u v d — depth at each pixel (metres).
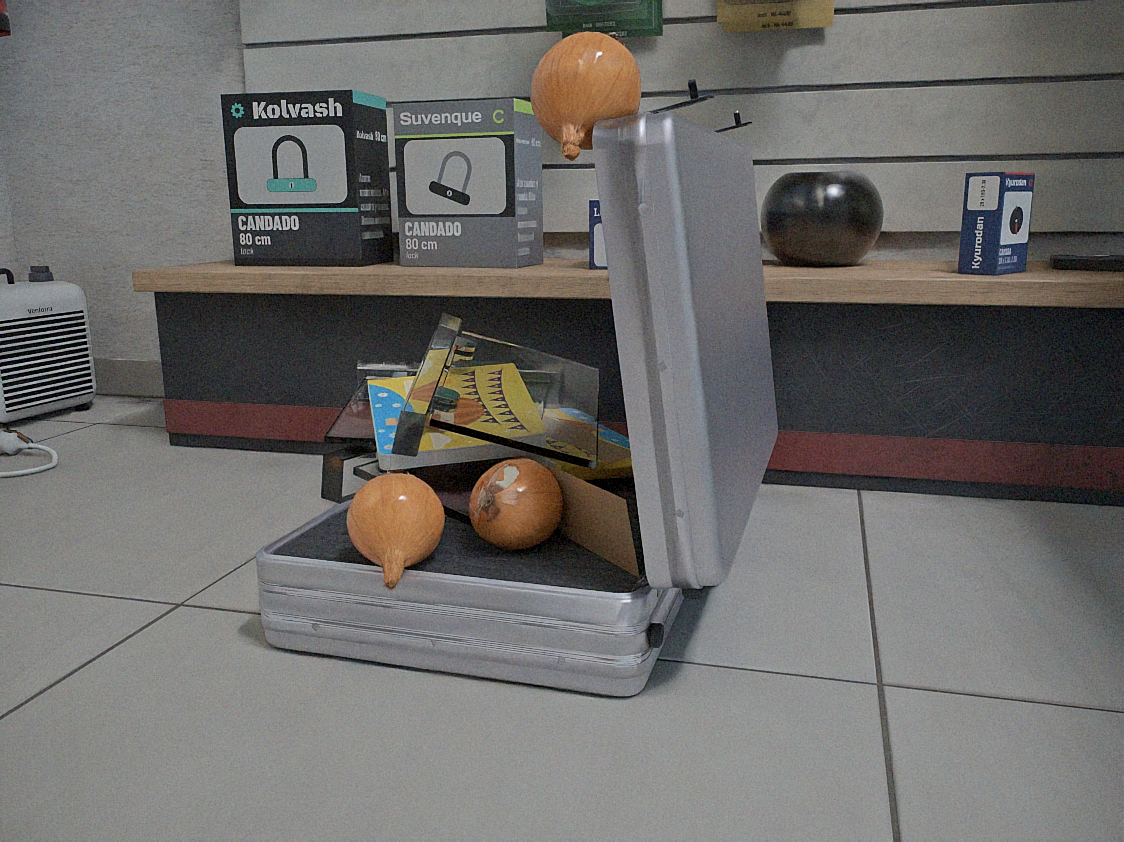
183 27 1.605
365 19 1.502
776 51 1.356
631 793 0.578
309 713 0.673
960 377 1.111
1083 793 0.573
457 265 1.327
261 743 0.636
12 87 1.717
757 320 0.933
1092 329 1.063
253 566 0.945
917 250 1.381
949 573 0.909
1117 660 0.735
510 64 1.458
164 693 0.703
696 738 0.636
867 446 1.153
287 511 1.113
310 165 1.343
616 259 0.612
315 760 0.616
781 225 1.243
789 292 1.111
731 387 0.735
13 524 1.077
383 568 0.696
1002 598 0.851
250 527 1.059
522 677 0.701
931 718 0.658
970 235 1.106
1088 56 1.258
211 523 1.074
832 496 1.147
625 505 0.689
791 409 1.170
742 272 0.849
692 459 0.627
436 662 0.721
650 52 1.401
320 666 0.741
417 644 0.720
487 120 1.267
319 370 1.329
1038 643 0.765
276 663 0.747
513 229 1.287
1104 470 1.089
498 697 0.692
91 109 1.685
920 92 1.319
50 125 1.714
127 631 0.806
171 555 0.976
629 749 0.624
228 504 1.141
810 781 0.588
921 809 0.560
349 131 1.320
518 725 0.655
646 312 0.614
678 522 0.638
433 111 1.291
